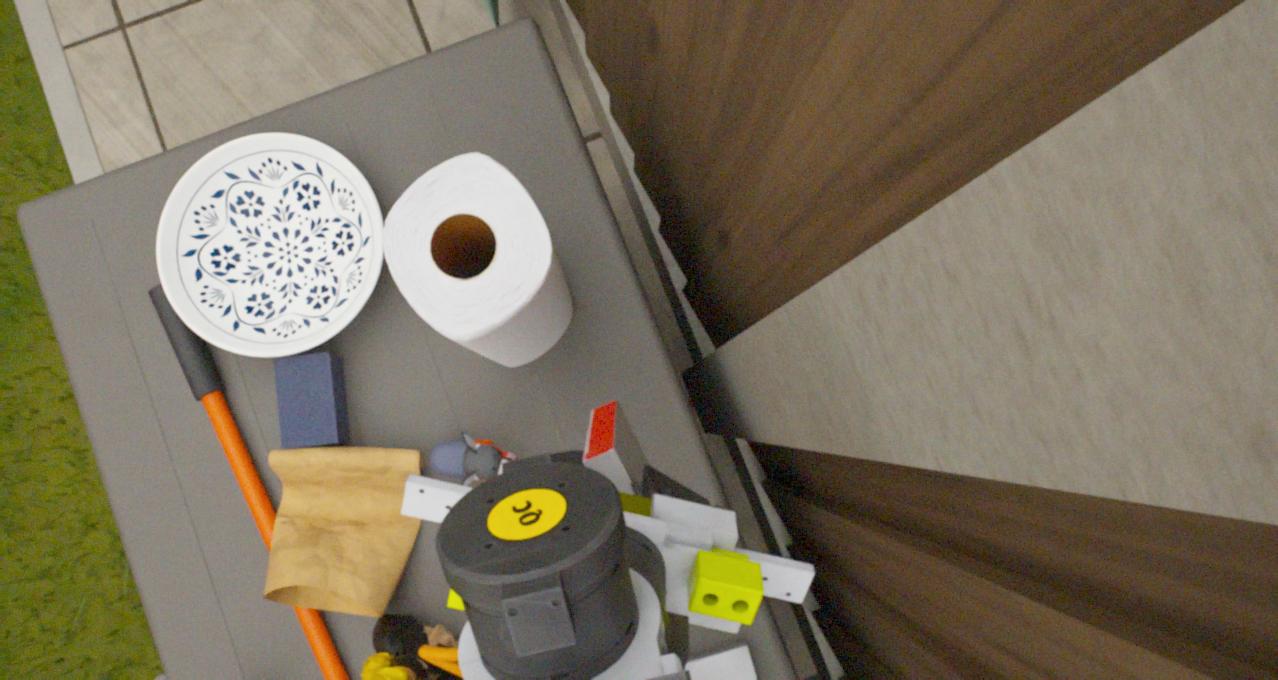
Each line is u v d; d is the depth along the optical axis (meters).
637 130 1.087
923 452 0.399
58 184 1.429
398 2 1.460
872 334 0.406
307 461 0.761
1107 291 0.218
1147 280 0.202
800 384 0.590
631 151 1.276
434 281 0.540
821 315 0.477
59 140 1.436
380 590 0.752
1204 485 0.210
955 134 0.351
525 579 0.262
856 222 0.498
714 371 0.988
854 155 0.453
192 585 0.794
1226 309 0.181
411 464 0.766
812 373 0.546
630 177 1.279
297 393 0.773
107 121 1.440
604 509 0.284
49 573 1.364
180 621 0.791
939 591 0.590
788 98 0.496
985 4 0.291
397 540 0.779
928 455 0.394
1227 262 0.176
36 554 1.367
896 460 0.444
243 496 0.803
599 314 0.819
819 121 0.472
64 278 0.824
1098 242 0.214
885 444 0.452
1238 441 0.193
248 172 0.805
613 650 0.287
